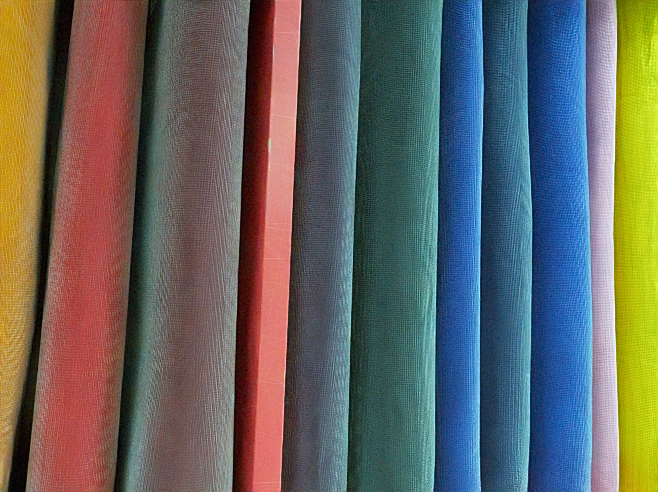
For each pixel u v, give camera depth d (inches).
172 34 12.78
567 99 18.81
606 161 19.61
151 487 11.51
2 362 11.14
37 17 11.99
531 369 18.60
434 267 15.08
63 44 22.65
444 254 16.12
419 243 14.65
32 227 11.99
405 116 14.90
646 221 19.63
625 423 19.41
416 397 14.17
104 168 12.17
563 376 17.86
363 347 14.77
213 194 12.11
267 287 12.98
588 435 17.76
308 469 13.28
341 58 14.09
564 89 18.87
